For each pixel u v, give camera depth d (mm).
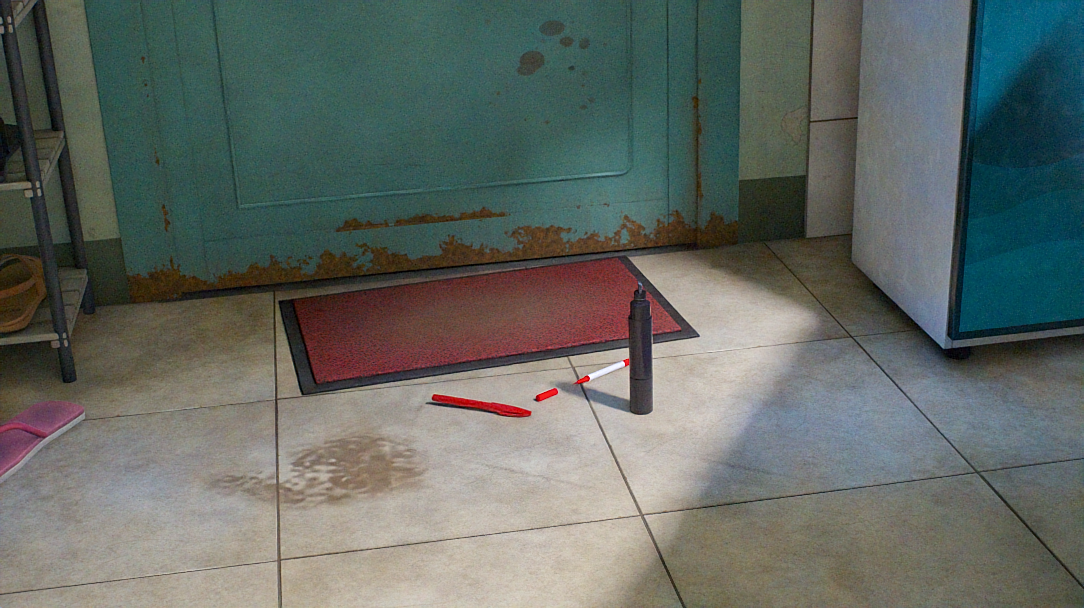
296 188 2241
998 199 1833
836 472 1696
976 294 1879
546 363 2000
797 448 1753
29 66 2096
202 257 2252
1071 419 1796
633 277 2257
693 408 1860
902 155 1995
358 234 2284
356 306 2188
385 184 2264
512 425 1834
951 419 1807
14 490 1722
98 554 1585
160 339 2123
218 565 1557
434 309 2167
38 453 1807
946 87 1835
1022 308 1900
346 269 2302
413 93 2218
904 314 2114
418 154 2255
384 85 2205
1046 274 1887
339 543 1590
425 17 2177
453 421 1850
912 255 1996
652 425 1821
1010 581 1477
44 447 1821
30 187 1885
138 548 1594
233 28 2132
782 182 2379
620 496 1663
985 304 1887
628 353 2022
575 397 1901
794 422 1815
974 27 1743
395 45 2185
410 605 1476
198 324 2169
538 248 2347
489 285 2247
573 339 2049
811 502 1636
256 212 2243
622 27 2237
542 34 2219
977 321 1895
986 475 1676
